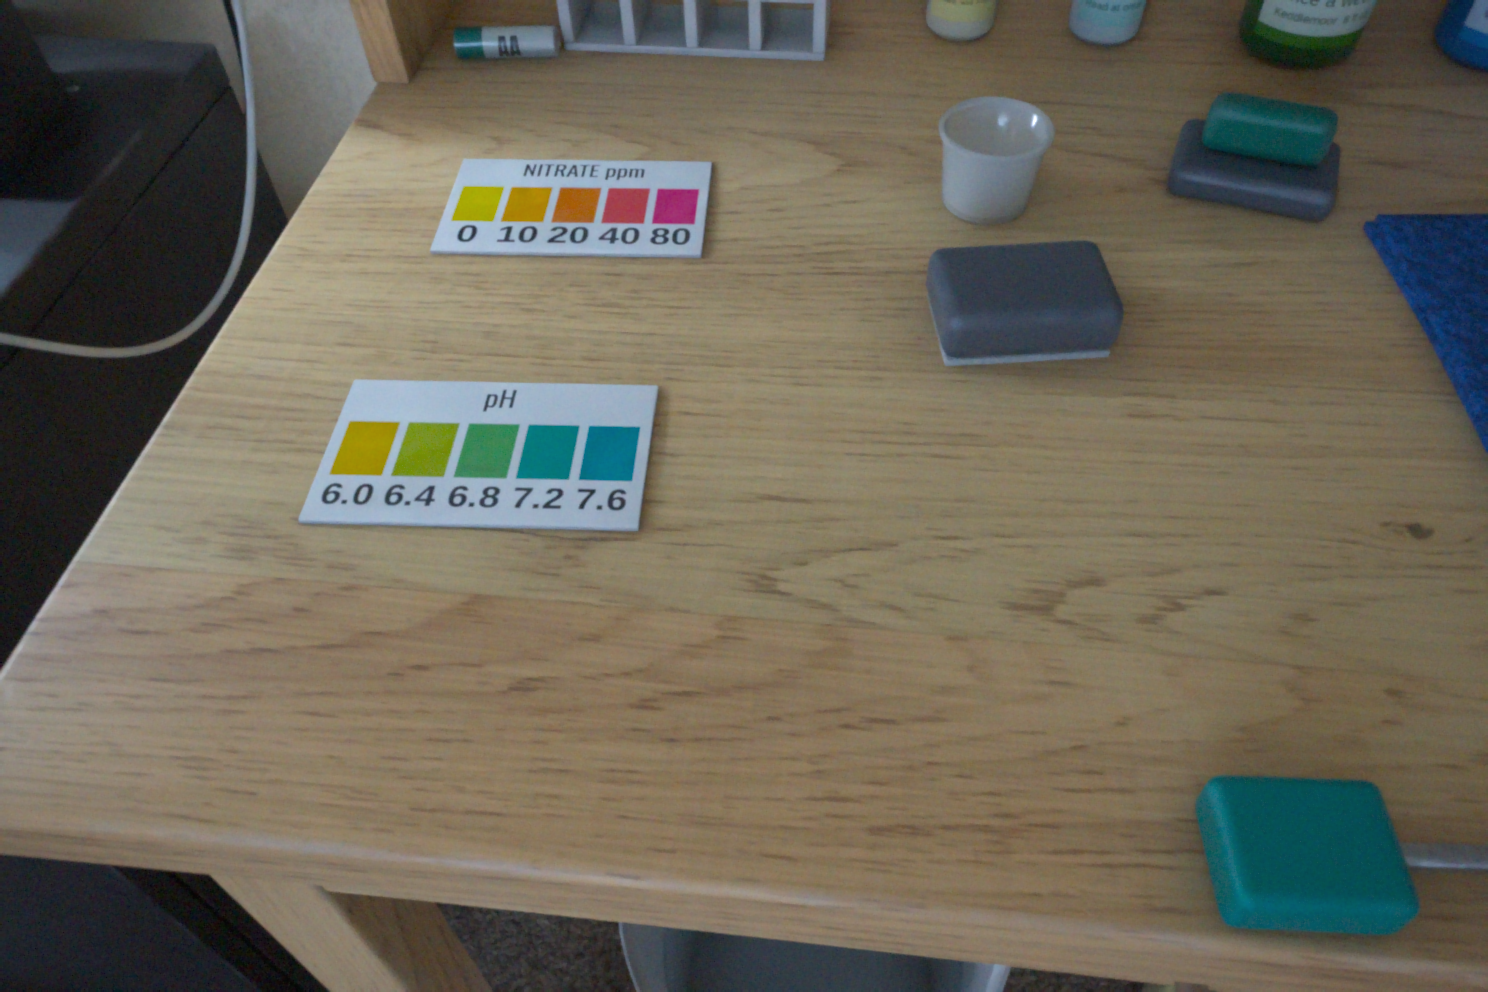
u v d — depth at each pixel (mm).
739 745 302
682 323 416
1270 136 441
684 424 382
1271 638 322
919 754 300
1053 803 290
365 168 486
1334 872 259
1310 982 275
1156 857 280
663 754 301
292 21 690
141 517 359
